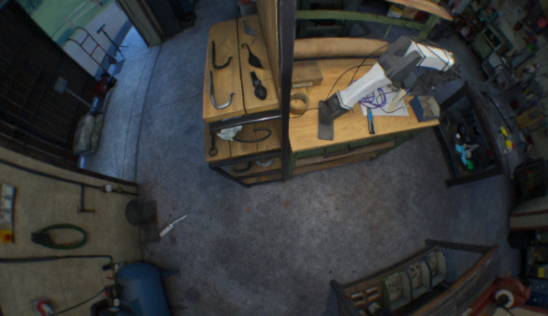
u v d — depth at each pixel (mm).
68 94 1329
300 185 1548
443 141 1689
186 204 1484
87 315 409
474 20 2140
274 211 1477
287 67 264
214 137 720
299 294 1236
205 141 715
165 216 1439
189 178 1563
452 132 1506
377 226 1416
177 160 1620
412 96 802
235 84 419
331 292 1234
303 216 1462
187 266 1295
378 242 1367
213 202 1496
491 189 1455
